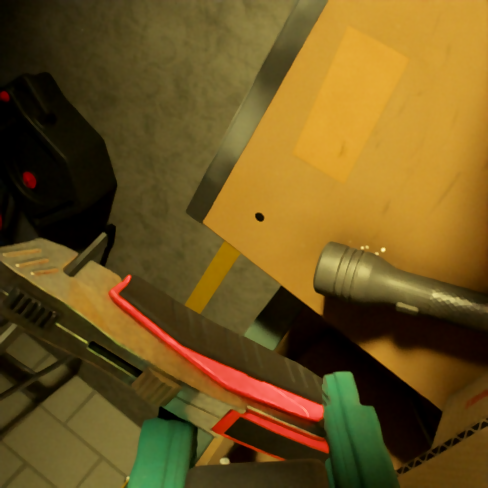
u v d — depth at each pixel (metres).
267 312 0.746
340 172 0.478
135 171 1.845
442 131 0.425
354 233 0.500
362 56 0.424
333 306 0.549
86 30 1.668
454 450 0.234
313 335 0.970
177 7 1.504
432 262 0.480
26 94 1.713
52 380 2.526
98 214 2.020
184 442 0.197
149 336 0.200
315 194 0.499
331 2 0.416
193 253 1.905
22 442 2.322
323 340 0.927
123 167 1.860
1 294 0.178
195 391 0.198
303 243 0.529
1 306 0.179
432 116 0.423
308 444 0.224
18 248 0.185
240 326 1.971
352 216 0.493
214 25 1.482
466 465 0.248
